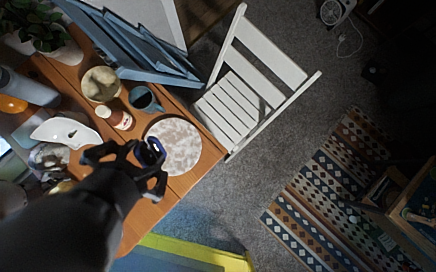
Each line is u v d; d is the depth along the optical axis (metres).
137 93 0.621
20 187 0.430
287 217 1.355
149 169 0.311
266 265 1.314
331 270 1.316
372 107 1.485
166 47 1.173
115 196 0.218
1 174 1.222
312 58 1.528
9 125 0.664
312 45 1.543
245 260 1.181
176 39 1.249
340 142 1.437
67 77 0.691
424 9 1.296
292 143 1.432
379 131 1.458
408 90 1.209
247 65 0.811
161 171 0.340
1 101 0.596
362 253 1.336
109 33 0.702
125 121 0.599
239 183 1.383
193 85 0.964
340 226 1.356
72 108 0.677
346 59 1.534
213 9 1.563
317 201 1.375
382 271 1.323
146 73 0.616
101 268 0.164
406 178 1.261
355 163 1.419
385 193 1.212
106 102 0.683
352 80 1.511
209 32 1.536
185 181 0.653
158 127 0.659
